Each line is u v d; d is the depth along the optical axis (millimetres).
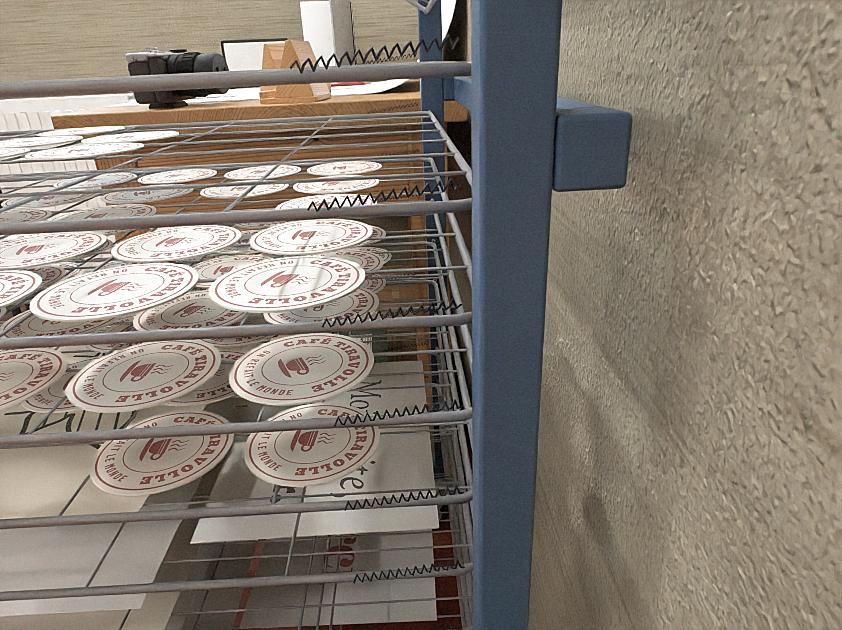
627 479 343
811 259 177
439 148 793
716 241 231
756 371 208
